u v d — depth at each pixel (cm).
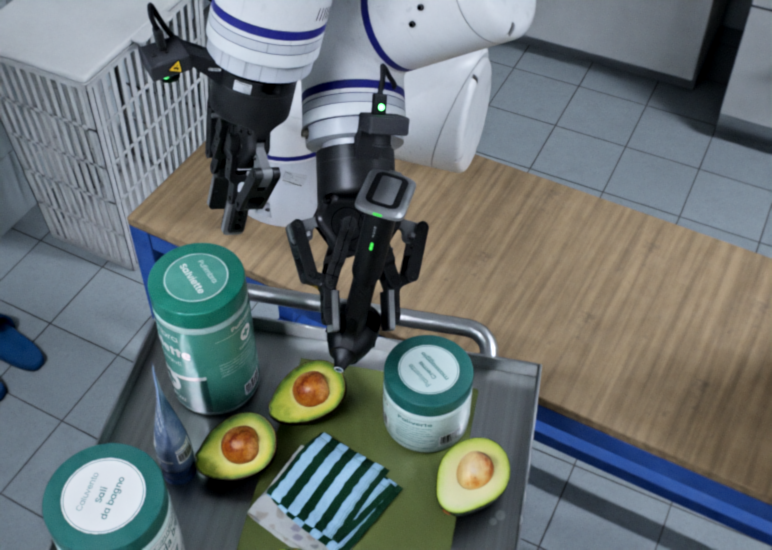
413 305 134.3
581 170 259.6
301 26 80.7
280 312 209.6
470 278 137.3
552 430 188.3
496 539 97.2
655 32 269.0
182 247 102.8
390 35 87.8
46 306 233.6
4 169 243.4
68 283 238.6
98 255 244.2
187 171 155.3
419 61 89.5
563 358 127.0
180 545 94.8
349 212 92.5
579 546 185.8
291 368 113.0
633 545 185.4
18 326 229.6
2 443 207.1
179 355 101.8
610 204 146.4
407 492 101.2
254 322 116.3
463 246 141.6
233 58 82.5
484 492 97.1
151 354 115.2
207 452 102.0
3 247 248.0
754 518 173.3
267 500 100.1
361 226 92.6
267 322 115.7
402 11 86.0
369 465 103.2
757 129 262.3
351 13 89.9
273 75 83.0
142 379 112.7
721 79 284.8
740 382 123.1
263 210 146.4
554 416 124.1
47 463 203.3
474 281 136.9
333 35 91.6
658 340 128.4
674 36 266.9
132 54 245.6
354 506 99.4
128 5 211.0
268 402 109.9
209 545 98.0
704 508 176.2
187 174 154.8
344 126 90.4
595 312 132.1
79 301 234.4
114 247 245.9
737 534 185.8
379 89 85.7
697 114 274.0
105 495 88.3
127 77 252.0
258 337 116.4
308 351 114.6
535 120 274.7
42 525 193.3
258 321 116.0
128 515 86.8
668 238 141.1
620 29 273.9
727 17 301.2
